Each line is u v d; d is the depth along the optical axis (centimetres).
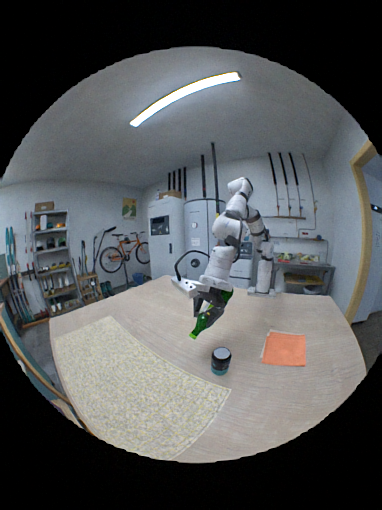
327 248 121.9
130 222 289.3
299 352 27.1
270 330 45.0
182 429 8.6
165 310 68.3
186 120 89.3
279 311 57.4
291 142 95.4
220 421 11.1
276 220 168.1
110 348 34.6
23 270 68.5
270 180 158.9
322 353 21.1
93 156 111.4
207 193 218.3
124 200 264.9
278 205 151.7
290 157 122.8
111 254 230.0
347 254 81.3
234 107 63.8
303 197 136.9
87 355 26.5
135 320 56.8
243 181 48.5
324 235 128.2
